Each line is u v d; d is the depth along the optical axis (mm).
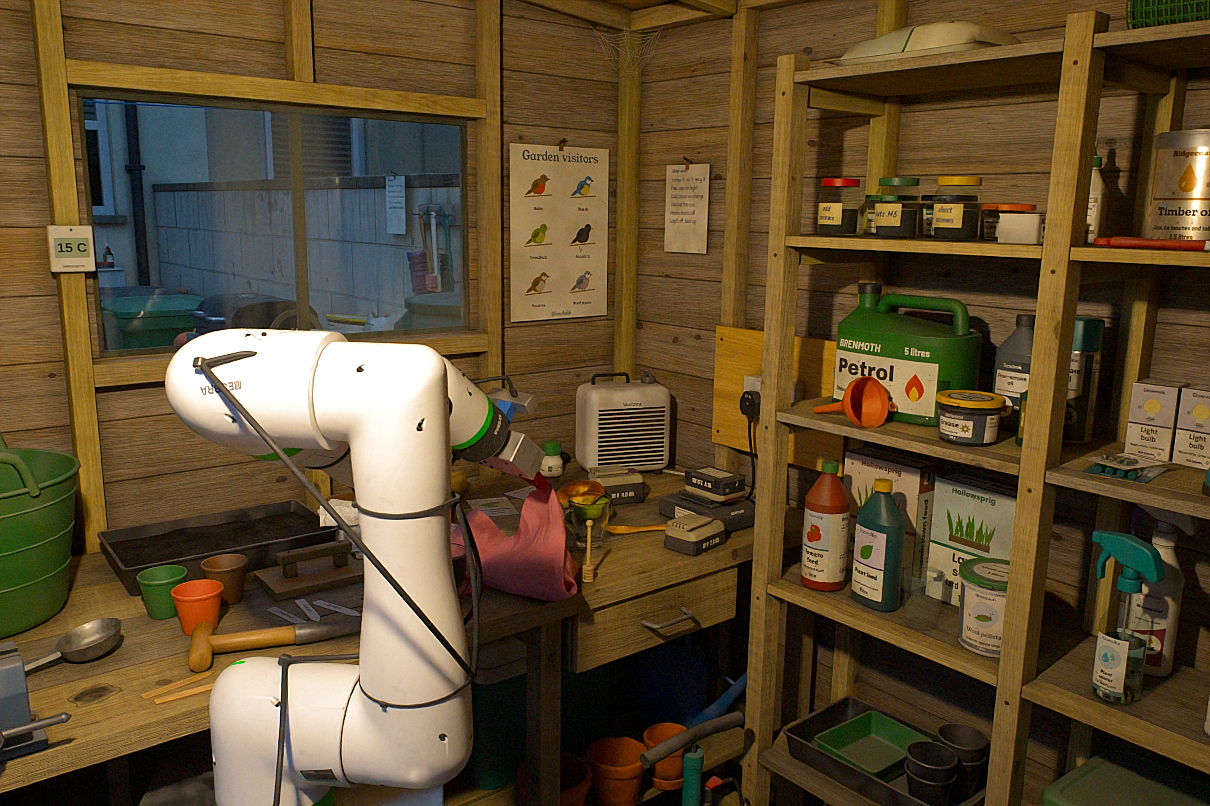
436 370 971
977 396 1563
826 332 2075
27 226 1685
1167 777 1538
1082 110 1300
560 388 2483
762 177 2167
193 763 1375
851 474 1902
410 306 2665
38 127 1670
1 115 1634
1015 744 1486
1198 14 1230
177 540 1742
